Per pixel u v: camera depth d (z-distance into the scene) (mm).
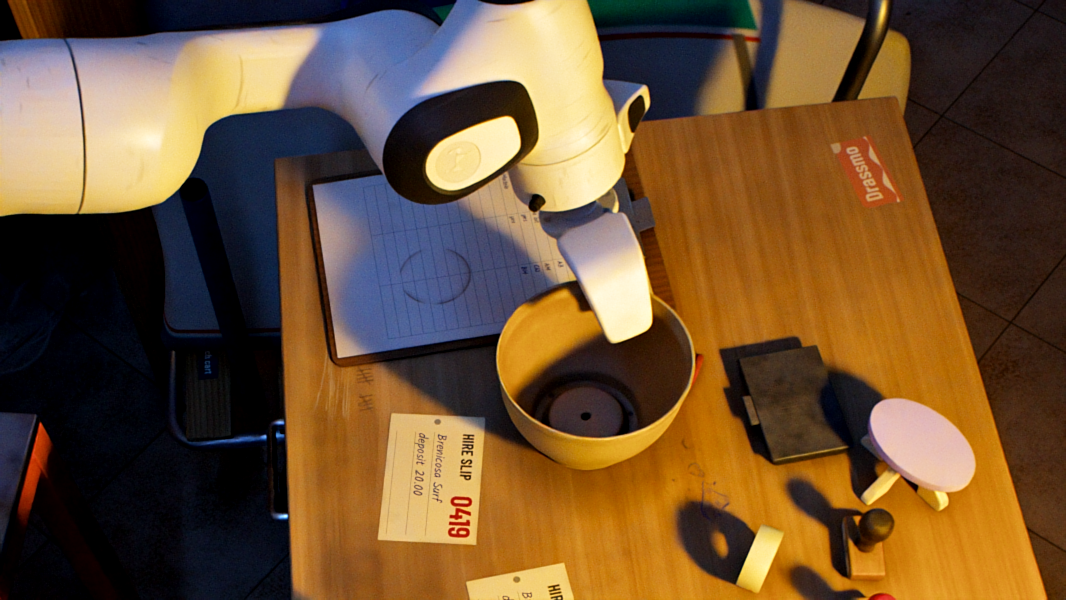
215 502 2269
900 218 1281
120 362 2402
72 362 2410
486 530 1177
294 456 1223
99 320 2444
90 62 851
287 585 2194
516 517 1180
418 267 1295
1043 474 2172
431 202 984
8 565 1411
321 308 1289
